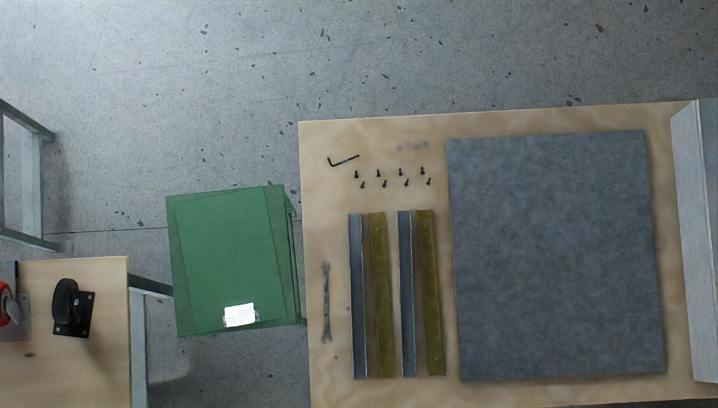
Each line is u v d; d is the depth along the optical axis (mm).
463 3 3476
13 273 2546
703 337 2444
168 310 3361
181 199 2878
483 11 3473
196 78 3450
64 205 3402
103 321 2561
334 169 2603
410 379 2542
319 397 2538
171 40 3466
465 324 2541
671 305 2560
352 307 2561
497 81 3445
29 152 3271
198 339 3350
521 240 2564
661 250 2576
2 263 2549
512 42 3460
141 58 3459
